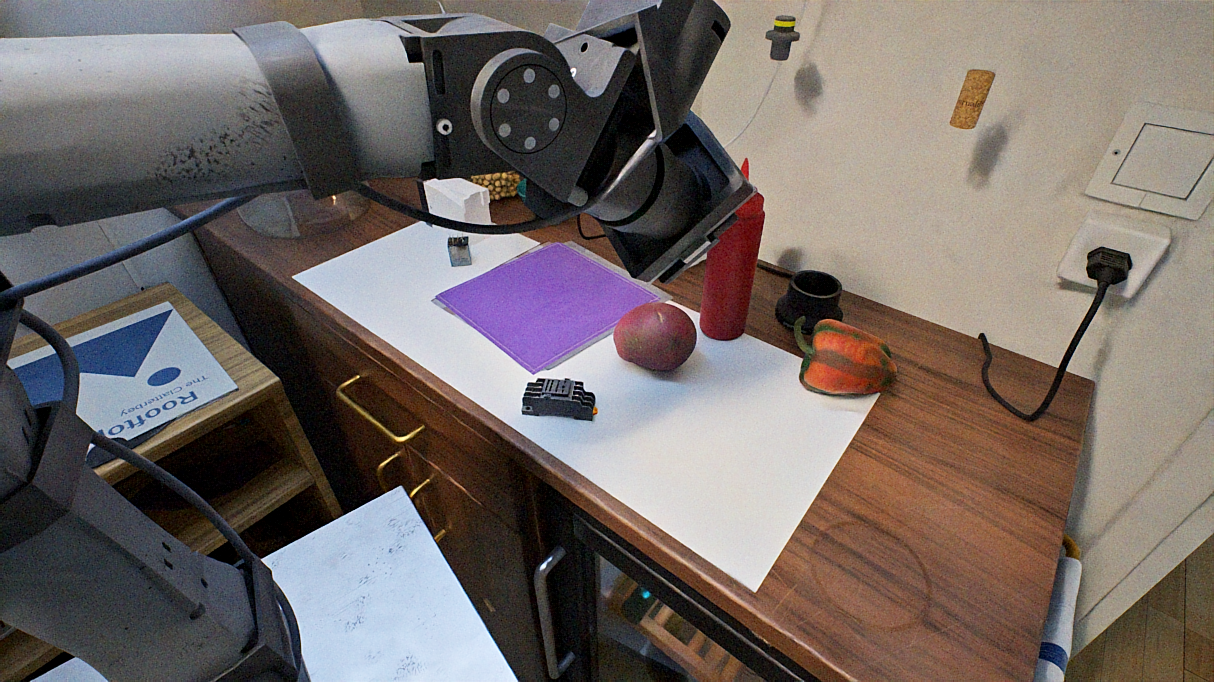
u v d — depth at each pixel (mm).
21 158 170
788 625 415
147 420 774
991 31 550
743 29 697
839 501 499
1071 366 648
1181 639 1262
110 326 936
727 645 535
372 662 459
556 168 270
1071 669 1212
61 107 170
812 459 534
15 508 214
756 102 731
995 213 622
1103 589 738
